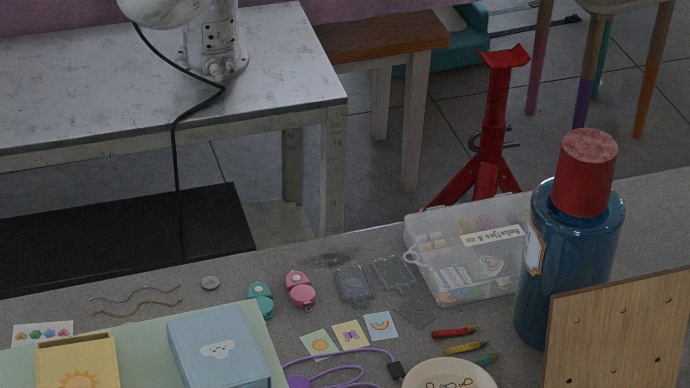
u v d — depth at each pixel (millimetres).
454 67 3227
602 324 1043
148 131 1886
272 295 1257
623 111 3108
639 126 2987
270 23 2126
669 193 1408
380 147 2960
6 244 2176
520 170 2904
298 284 1259
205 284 1263
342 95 1959
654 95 3169
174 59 2028
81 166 2869
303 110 1949
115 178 2837
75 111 1905
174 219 2242
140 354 963
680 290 1051
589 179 1076
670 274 1036
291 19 2138
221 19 1929
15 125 1871
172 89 1959
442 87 3170
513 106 3112
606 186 1089
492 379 1153
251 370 918
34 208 2745
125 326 986
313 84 1982
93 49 2045
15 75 1978
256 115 1927
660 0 2689
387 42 2500
